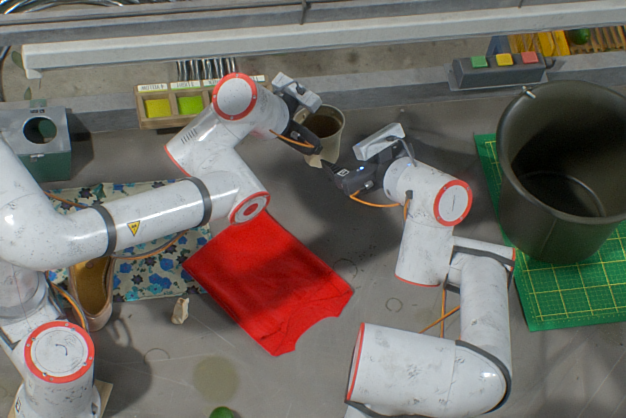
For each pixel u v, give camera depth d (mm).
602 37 4853
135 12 2380
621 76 3831
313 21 2449
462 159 3712
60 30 2364
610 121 3571
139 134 3648
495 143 3739
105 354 3382
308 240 3566
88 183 3574
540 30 2569
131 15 2379
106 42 2395
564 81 3542
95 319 3358
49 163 3509
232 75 3046
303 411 3369
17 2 4650
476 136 3743
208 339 3424
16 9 4653
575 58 3795
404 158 3147
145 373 3371
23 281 3066
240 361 3408
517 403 3432
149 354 3392
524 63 3689
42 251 2773
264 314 3454
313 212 3601
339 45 2509
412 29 2484
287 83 3129
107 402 3331
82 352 3124
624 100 3537
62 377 3095
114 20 2377
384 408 2755
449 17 2488
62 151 3484
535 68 3704
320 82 3683
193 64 4615
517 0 2497
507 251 3100
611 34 4580
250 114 3029
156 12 2385
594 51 4544
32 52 2373
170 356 3396
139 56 2420
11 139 3482
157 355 3393
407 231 3094
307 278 3508
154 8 2396
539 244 3540
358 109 3747
